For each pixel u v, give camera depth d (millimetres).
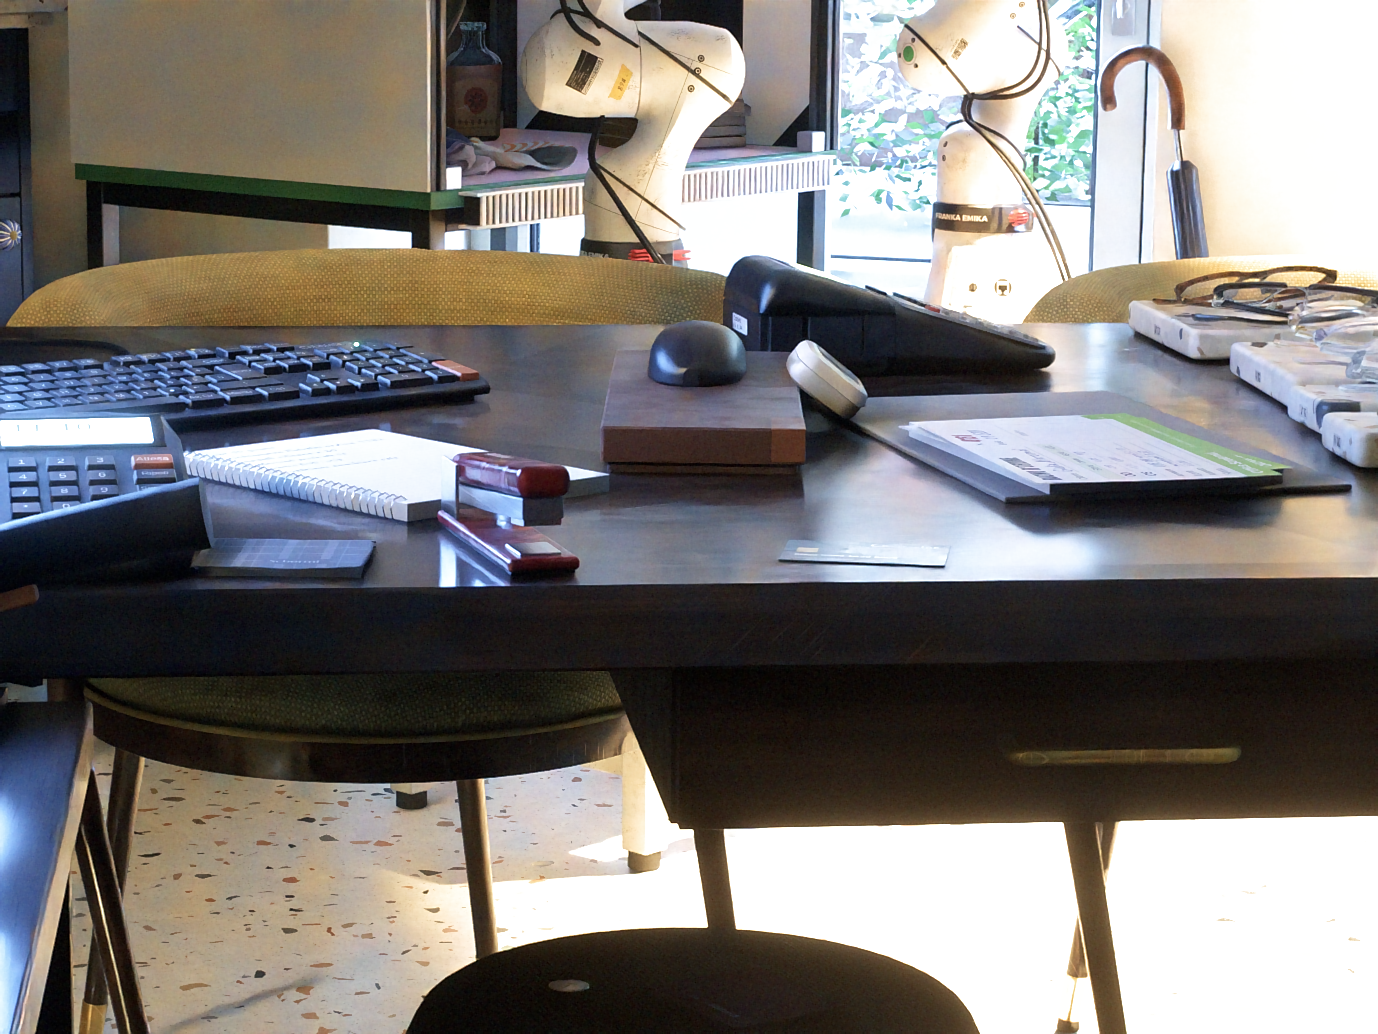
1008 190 4455
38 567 1583
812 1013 1898
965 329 2438
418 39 4090
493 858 3905
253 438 2141
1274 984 3496
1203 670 1773
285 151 4240
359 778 2737
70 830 1500
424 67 4091
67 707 1663
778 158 4701
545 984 1954
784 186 4667
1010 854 3947
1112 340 2639
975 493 1982
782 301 2396
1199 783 1784
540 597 1710
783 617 1719
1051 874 3870
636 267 3061
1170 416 2247
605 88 3914
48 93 5061
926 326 2426
